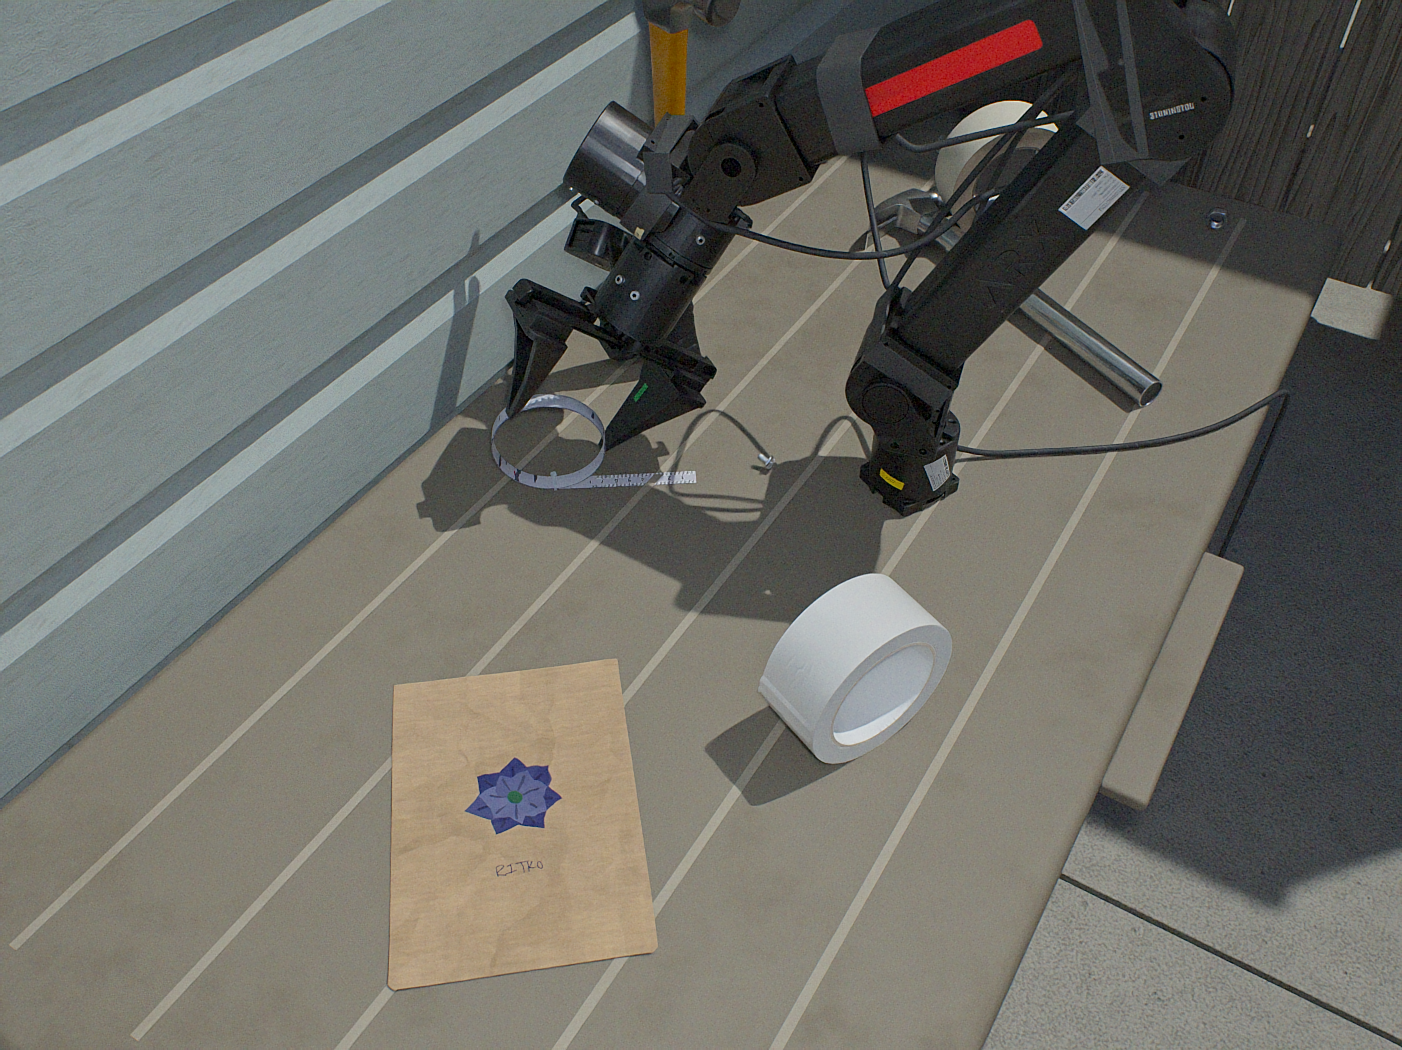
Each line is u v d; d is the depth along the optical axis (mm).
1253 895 1321
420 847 724
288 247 829
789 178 764
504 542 899
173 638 864
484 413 999
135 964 675
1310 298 1121
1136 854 1354
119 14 655
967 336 807
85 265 694
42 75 631
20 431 702
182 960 676
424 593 864
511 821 736
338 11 790
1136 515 922
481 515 918
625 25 1072
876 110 723
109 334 742
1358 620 1591
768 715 793
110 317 741
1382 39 1546
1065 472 955
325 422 919
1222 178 1754
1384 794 1409
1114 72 651
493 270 1037
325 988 666
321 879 711
